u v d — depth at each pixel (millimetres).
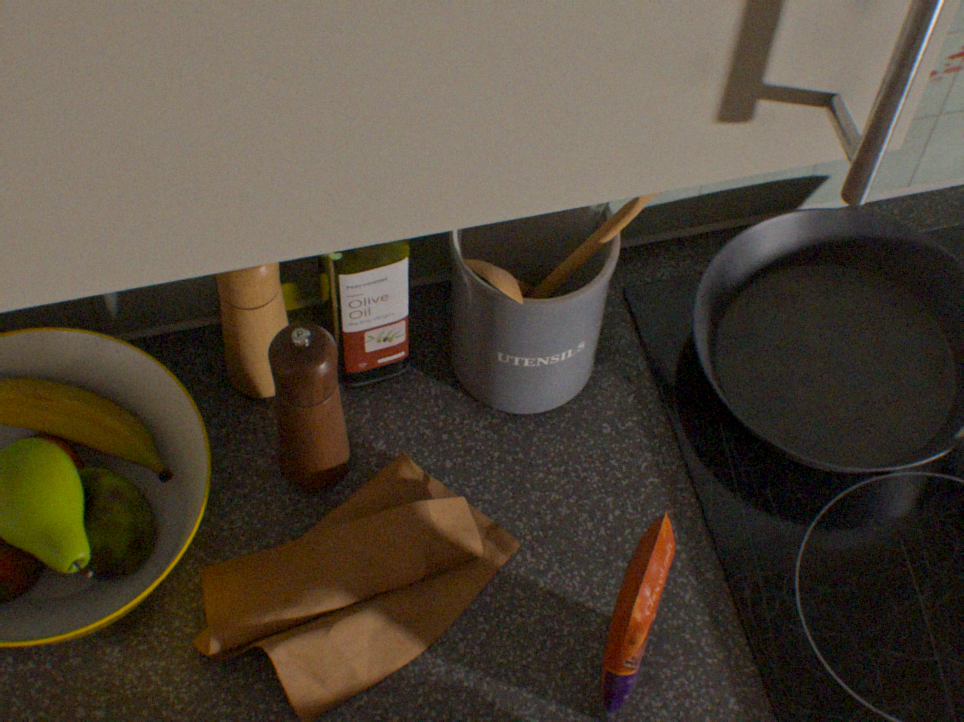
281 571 1144
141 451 1158
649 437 1242
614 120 668
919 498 1215
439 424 1242
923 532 1200
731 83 666
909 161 1342
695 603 1169
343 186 660
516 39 610
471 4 588
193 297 1253
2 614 1124
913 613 1164
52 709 1111
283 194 655
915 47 605
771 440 1179
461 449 1231
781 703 1125
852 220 1299
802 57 663
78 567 1055
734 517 1201
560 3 599
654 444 1239
